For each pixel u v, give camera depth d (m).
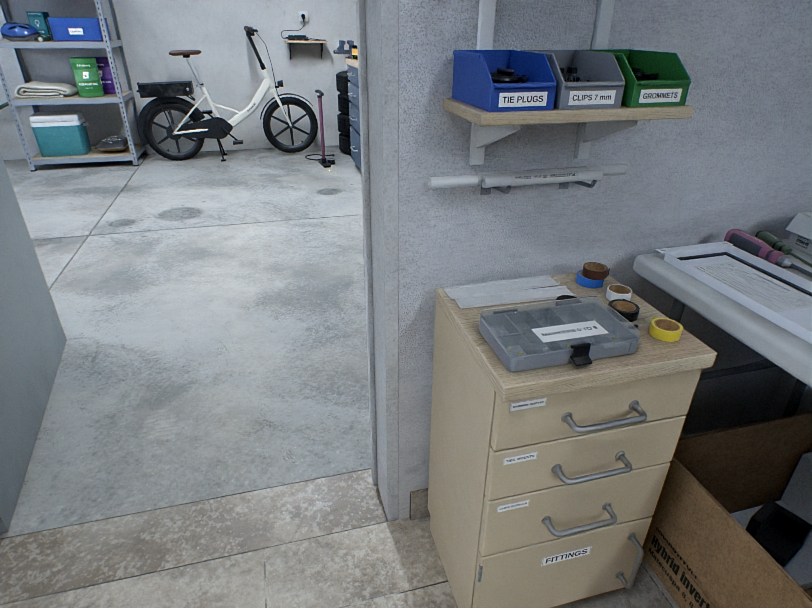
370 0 0.898
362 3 0.939
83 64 4.306
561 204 1.090
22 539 1.348
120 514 1.419
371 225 1.133
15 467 1.470
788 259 1.064
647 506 1.055
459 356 0.973
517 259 1.125
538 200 1.071
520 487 0.923
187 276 2.727
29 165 4.510
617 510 1.034
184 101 4.728
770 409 1.610
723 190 1.182
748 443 1.295
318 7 4.972
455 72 0.878
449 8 0.862
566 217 1.108
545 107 0.794
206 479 1.529
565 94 0.792
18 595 1.218
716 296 0.961
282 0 4.871
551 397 0.838
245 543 1.344
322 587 1.242
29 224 3.386
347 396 1.872
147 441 1.664
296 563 1.296
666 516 1.192
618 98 0.816
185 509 1.435
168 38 4.780
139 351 2.112
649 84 0.811
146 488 1.498
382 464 1.378
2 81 4.194
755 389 1.555
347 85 4.849
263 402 1.838
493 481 0.897
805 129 1.162
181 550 1.325
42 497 1.467
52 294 2.537
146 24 4.689
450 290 1.056
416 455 1.319
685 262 1.092
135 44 4.736
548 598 1.120
